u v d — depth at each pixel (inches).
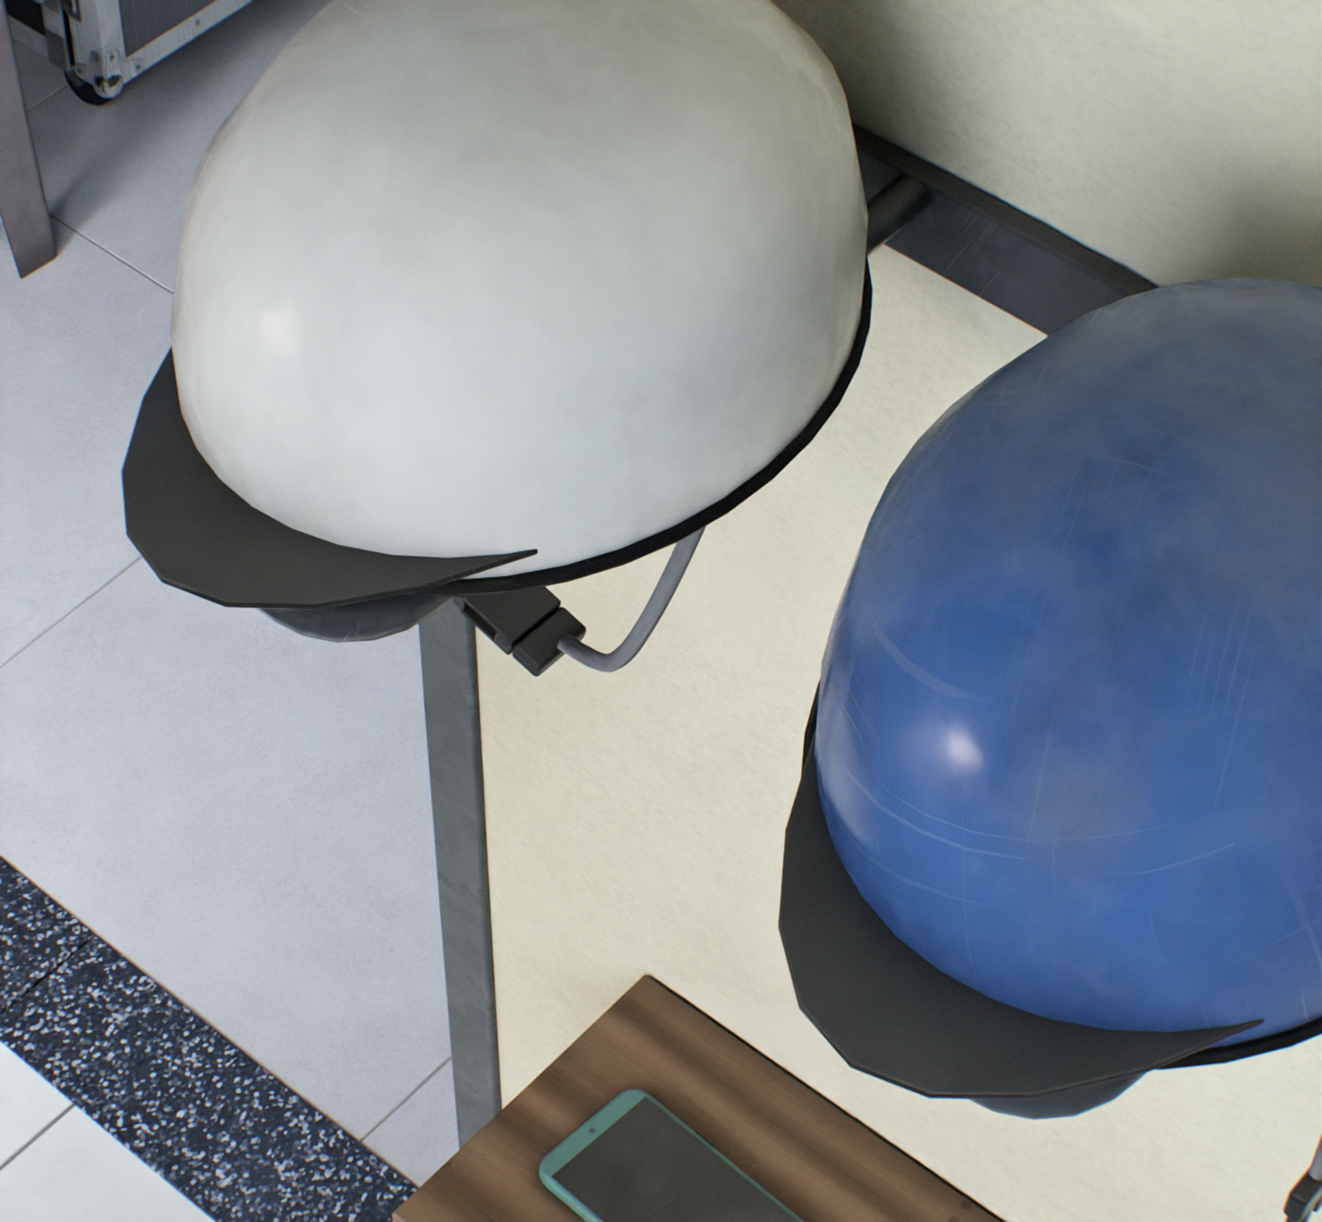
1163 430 32.08
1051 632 30.79
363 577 36.35
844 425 47.66
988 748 30.94
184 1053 95.80
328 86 36.32
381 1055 96.08
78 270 121.19
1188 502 31.37
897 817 32.00
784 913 33.07
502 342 34.97
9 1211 91.83
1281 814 30.43
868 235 41.68
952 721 31.22
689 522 37.55
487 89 35.88
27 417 115.45
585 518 36.59
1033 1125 56.16
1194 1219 54.25
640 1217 58.52
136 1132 93.74
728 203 35.98
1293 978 31.67
